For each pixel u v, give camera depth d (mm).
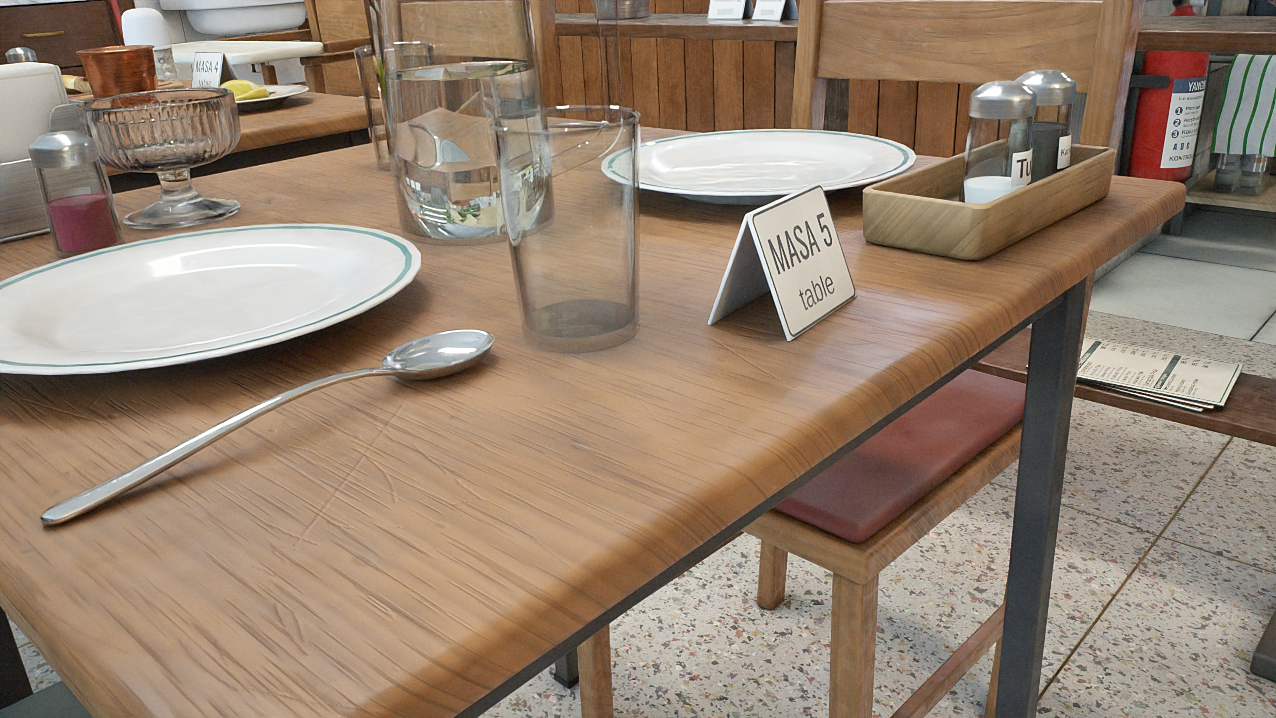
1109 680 1299
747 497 342
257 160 1164
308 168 875
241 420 365
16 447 382
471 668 260
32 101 682
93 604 284
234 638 266
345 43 2041
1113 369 1407
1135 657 1337
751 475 342
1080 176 598
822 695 1300
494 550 299
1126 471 1789
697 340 449
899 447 959
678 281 529
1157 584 1481
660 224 639
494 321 486
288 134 1132
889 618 1439
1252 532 1593
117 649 264
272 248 580
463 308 506
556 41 3629
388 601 278
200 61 1463
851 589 854
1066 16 1011
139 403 415
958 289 495
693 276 536
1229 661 1321
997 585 1498
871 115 2857
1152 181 679
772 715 1271
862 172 677
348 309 455
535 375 422
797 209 462
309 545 307
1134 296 2619
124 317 500
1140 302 2575
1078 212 616
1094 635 1382
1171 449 1855
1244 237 3047
